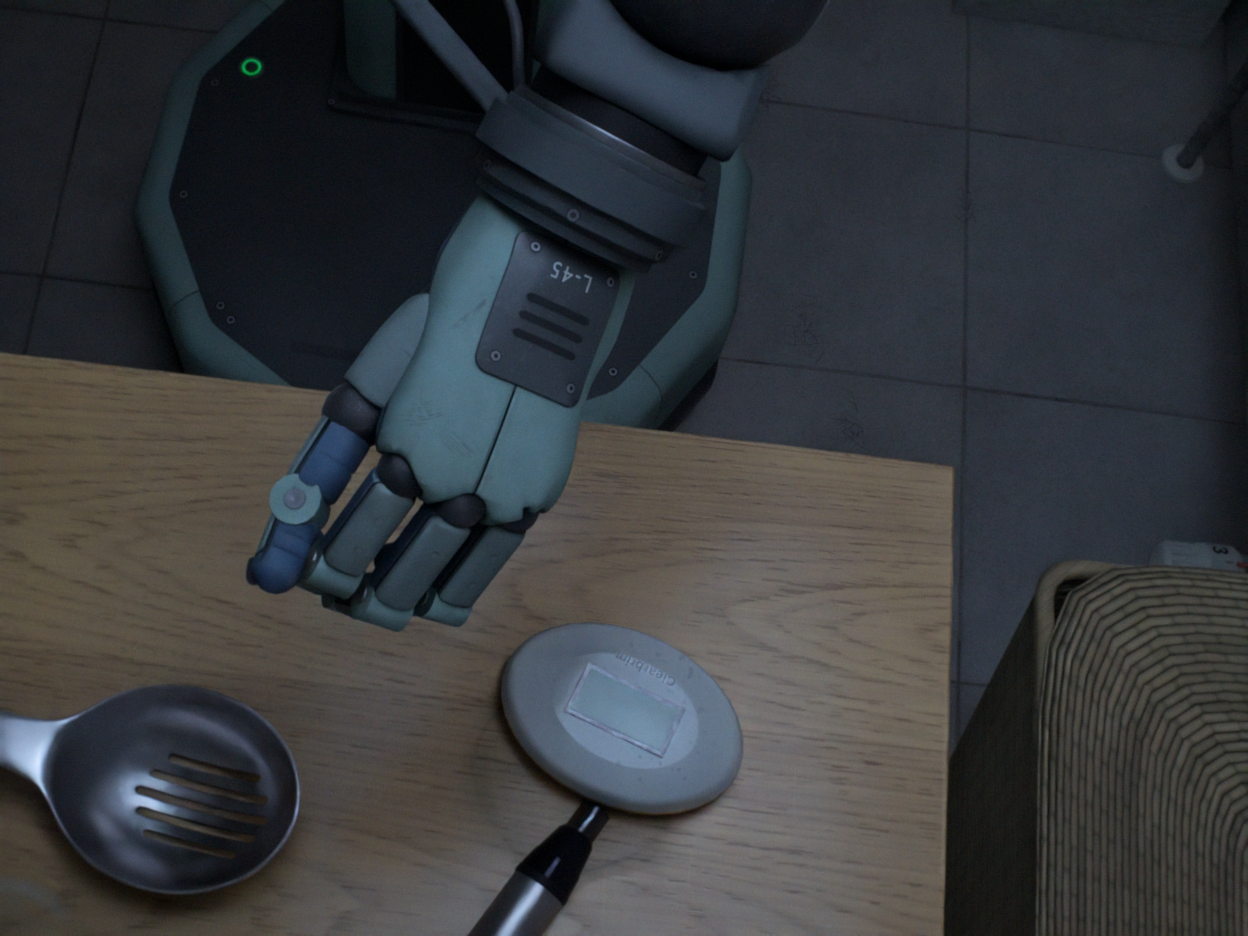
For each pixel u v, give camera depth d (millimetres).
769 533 771
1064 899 1052
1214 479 1800
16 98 1815
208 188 1525
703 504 773
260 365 1472
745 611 758
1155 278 1877
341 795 713
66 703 714
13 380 761
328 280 1505
